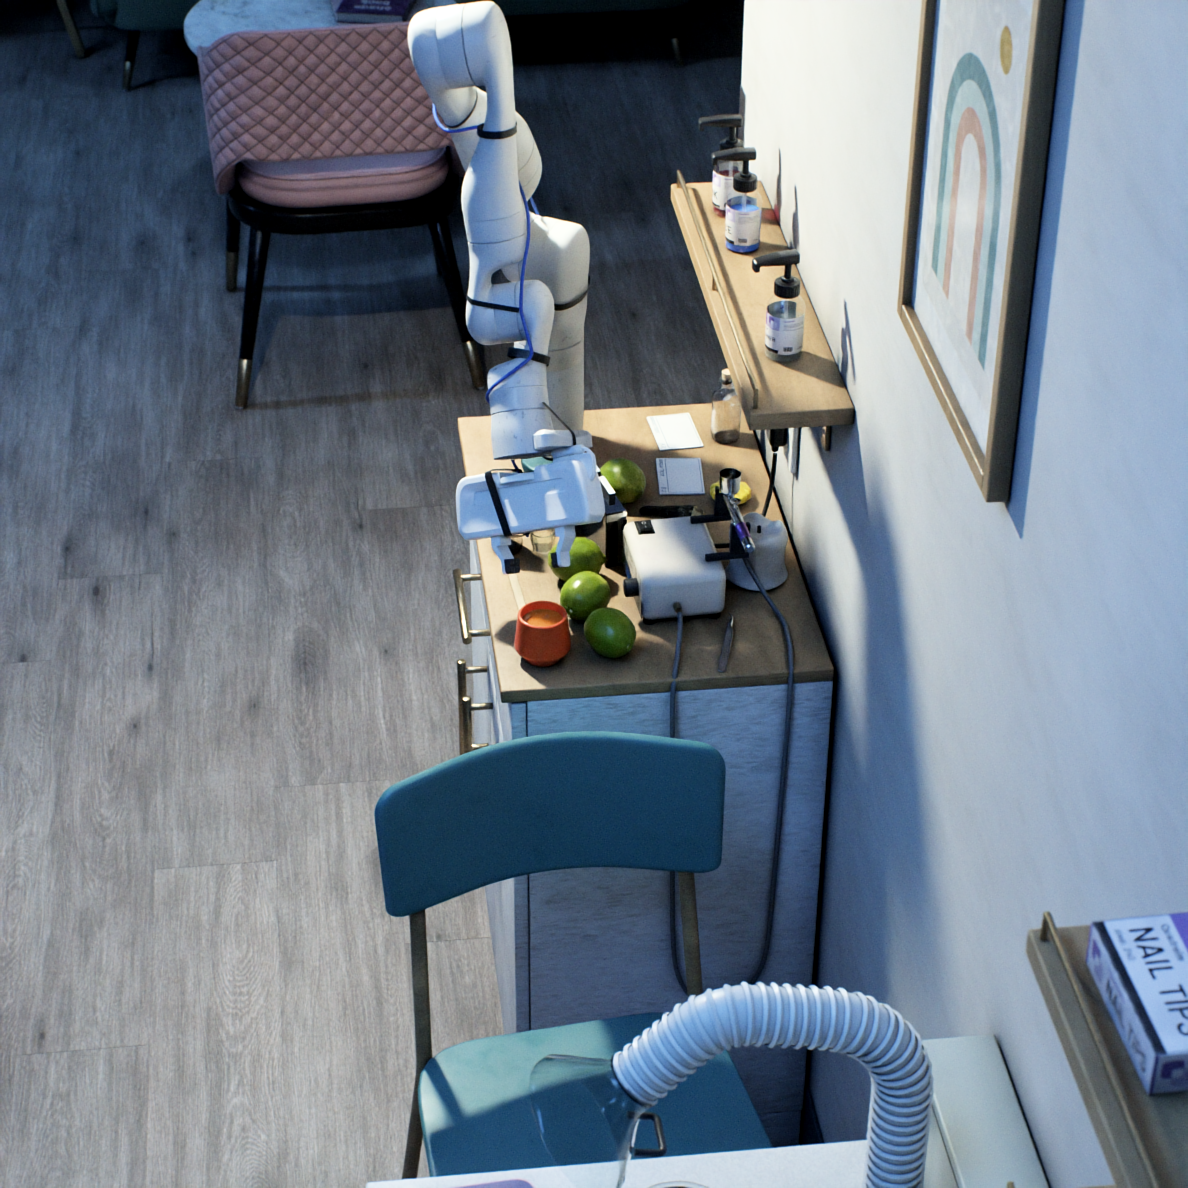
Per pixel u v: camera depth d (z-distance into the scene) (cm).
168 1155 350.9
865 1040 216.6
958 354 237.3
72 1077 363.1
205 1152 351.4
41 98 645.5
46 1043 368.7
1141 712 194.5
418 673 443.3
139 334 543.7
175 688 439.6
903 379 265.3
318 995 377.0
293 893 395.7
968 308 232.7
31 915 391.4
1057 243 208.5
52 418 514.7
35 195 599.3
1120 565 197.4
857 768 300.9
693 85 653.2
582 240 329.6
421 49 292.6
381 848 288.6
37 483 494.3
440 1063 300.5
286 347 539.1
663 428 352.4
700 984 306.1
